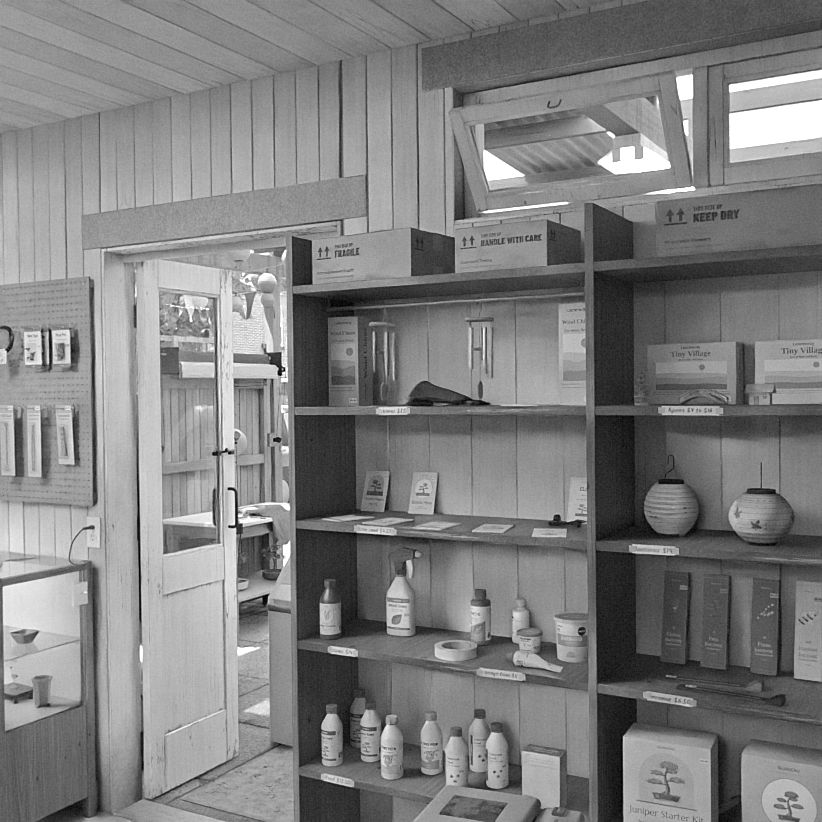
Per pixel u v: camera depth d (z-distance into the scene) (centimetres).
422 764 271.0
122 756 367.3
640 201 259.7
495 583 279.2
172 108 341.6
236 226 327.8
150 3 259.9
